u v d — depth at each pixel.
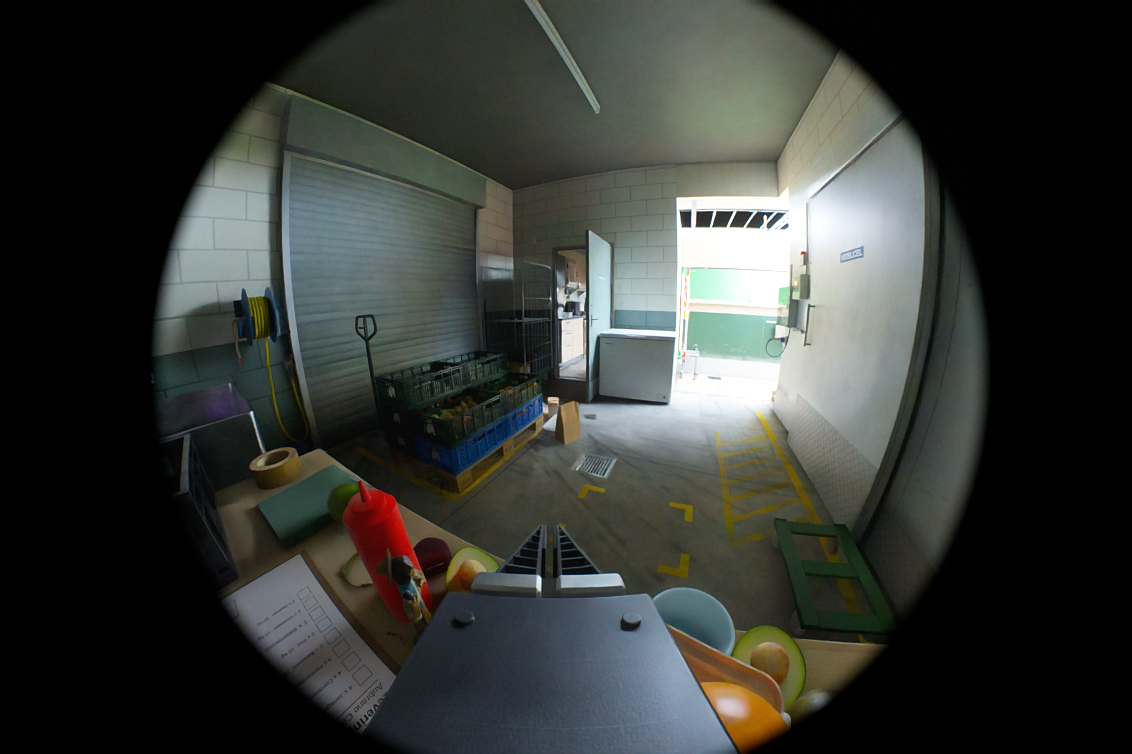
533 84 1.782
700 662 0.116
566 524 1.493
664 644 0.058
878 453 0.962
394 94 1.638
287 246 1.526
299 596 0.225
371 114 1.808
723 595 0.963
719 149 2.643
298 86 1.216
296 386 1.777
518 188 4.117
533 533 0.150
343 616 0.220
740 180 2.895
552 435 2.621
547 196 3.986
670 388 3.259
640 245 3.633
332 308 1.982
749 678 0.100
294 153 1.425
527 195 4.110
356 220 2.050
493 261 4.023
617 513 1.573
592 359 3.427
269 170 1.303
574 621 0.070
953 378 0.633
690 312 4.644
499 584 0.089
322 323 1.918
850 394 1.284
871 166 0.933
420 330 2.917
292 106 1.189
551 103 2.052
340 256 1.979
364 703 0.142
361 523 0.202
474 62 1.467
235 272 1.267
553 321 4.429
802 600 0.735
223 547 0.233
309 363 1.835
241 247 1.271
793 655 0.158
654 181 3.335
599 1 1.012
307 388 1.826
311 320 1.824
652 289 3.710
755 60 1.283
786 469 1.830
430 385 1.940
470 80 1.656
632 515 1.549
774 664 0.149
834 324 1.518
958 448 0.576
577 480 1.920
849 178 1.157
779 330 4.025
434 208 2.862
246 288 1.354
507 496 1.735
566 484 1.875
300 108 1.243
